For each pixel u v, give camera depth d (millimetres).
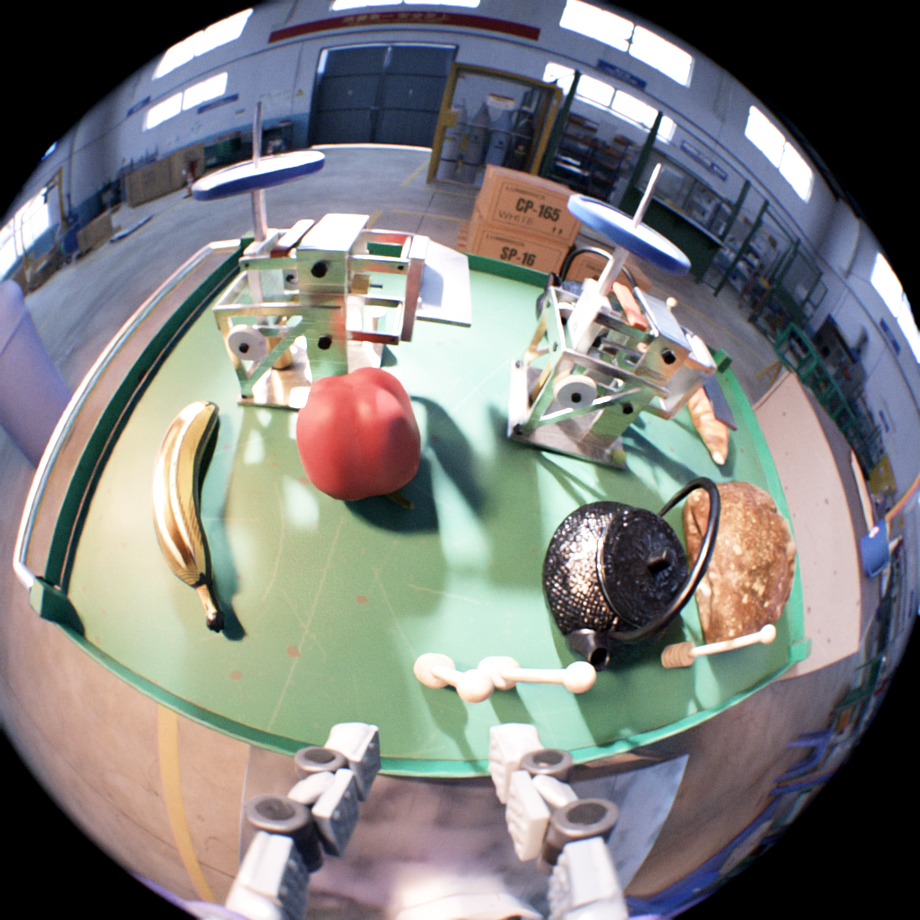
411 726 169
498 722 177
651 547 180
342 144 5374
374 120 4770
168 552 163
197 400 256
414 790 194
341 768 55
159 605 171
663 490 289
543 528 249
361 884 118
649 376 212
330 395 183
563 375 218
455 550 231
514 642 205
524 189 1208
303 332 203
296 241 173
